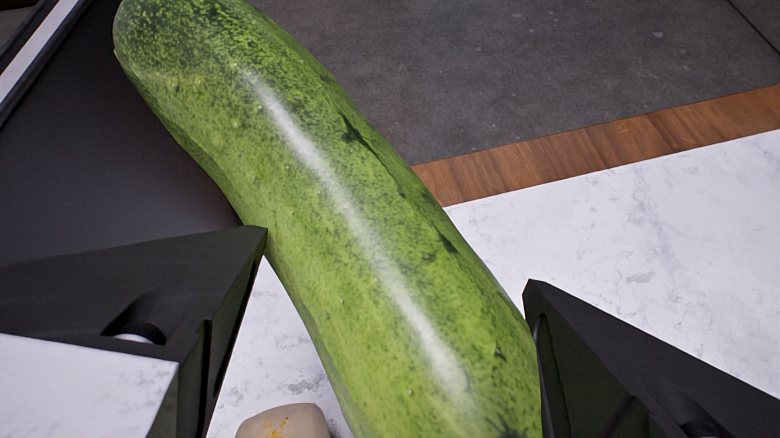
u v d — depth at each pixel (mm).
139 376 61
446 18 1687
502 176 488
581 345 101
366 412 117
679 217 459
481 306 117
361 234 120
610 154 499
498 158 499
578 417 97
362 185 125
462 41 1632
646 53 1592
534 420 111
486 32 1651
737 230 452
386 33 1656
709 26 1648
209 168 141
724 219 458
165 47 136
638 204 467
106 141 245
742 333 406
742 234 450
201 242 109
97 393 58
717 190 473
